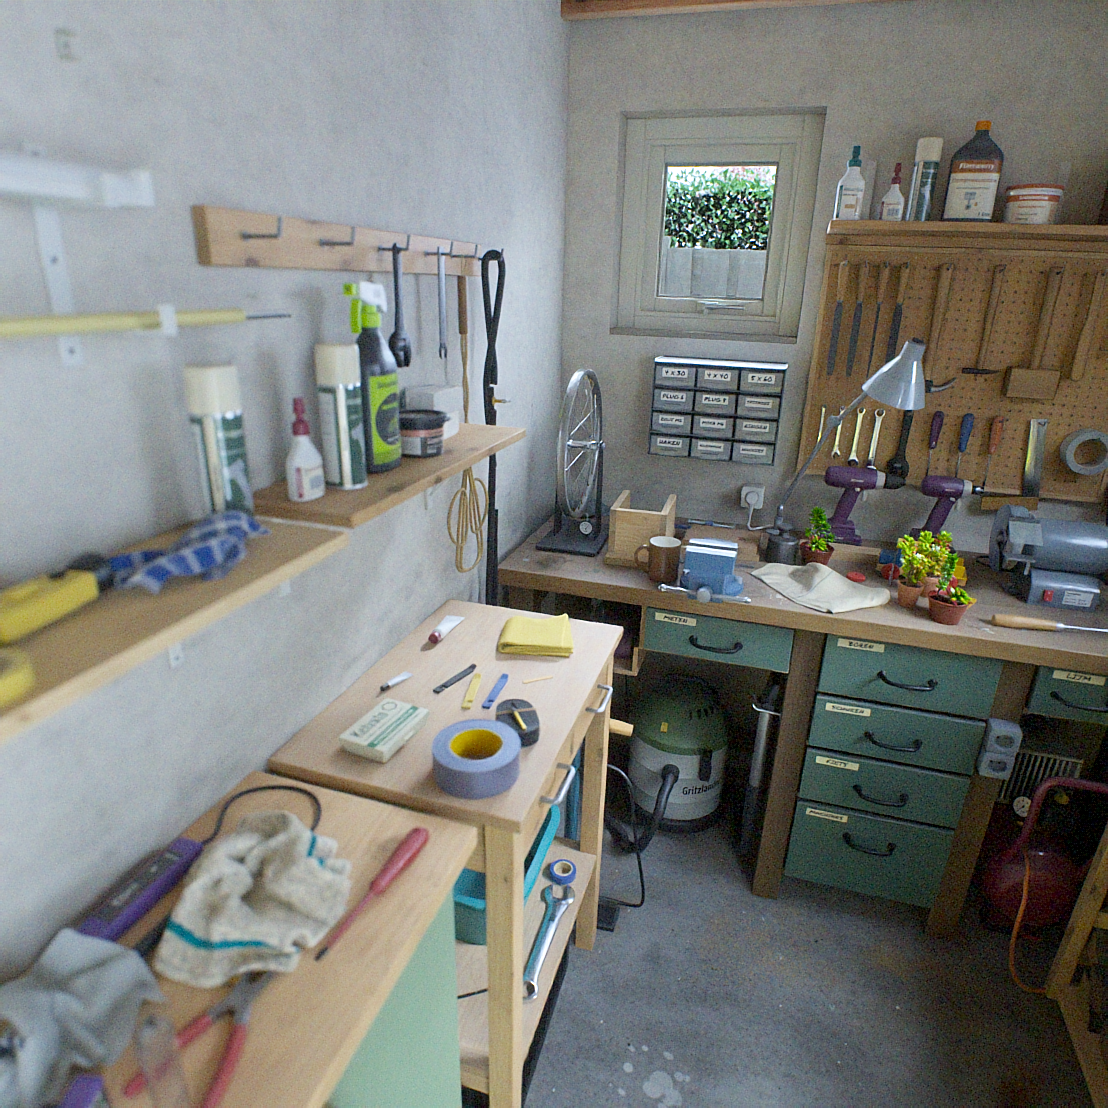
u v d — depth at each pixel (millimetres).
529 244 1853
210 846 840
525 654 1407
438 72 1300
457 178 1427
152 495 819
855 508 2124
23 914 724
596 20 1906
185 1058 656
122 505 782
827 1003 1685
